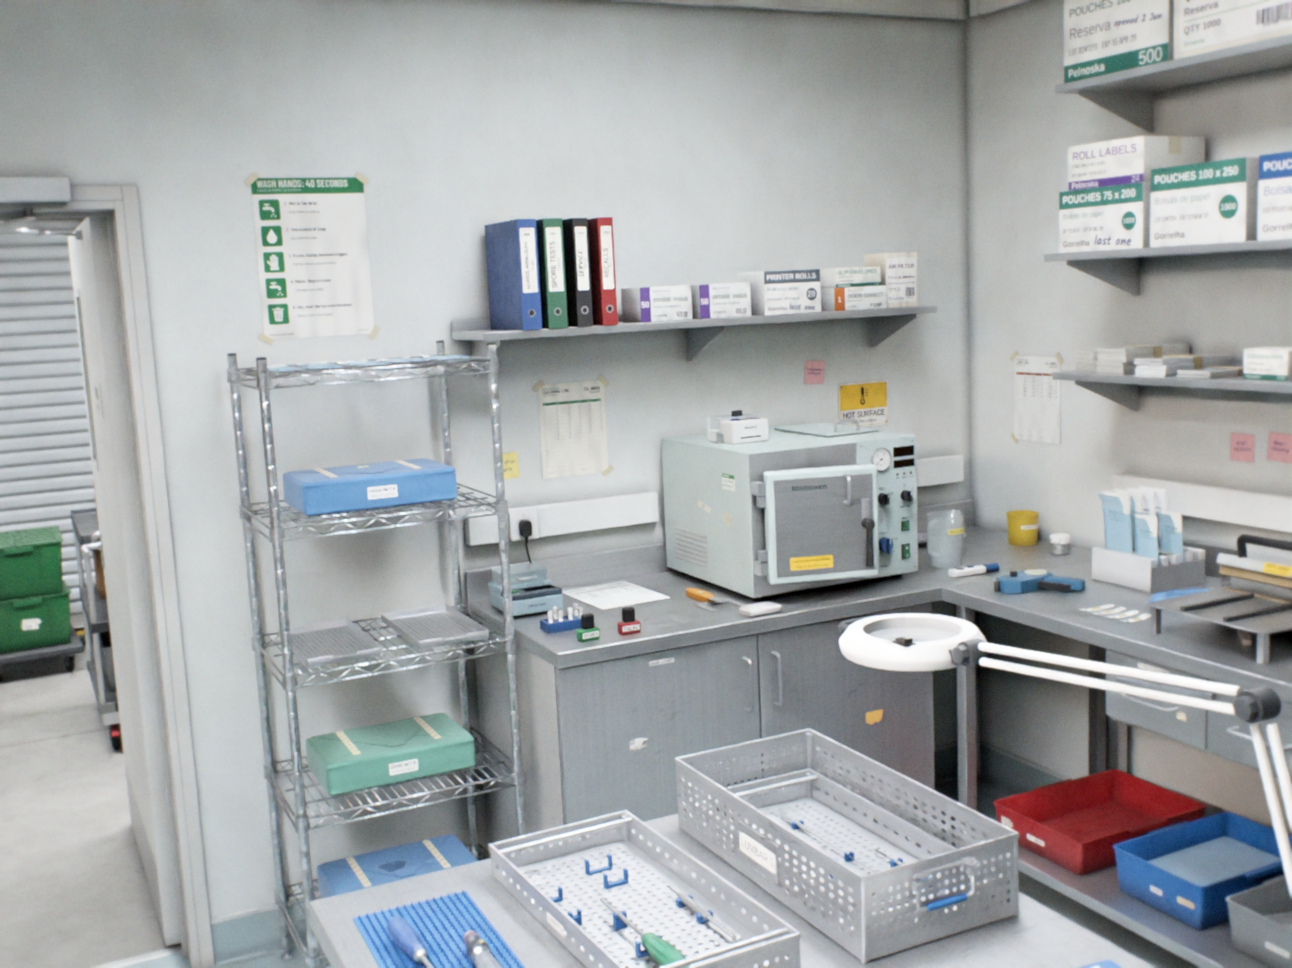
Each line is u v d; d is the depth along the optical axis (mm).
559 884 1978
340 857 3804
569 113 3865
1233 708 1210
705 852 2075
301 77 3524
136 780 4181
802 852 1822
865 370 4419
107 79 3319
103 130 3328
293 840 3738
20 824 4766
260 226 3518
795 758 2261
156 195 3398
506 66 3767
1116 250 3550
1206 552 3741
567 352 3943
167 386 3460
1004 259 4397
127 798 4972
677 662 3436
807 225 4260
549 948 1794
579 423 3983
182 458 3496
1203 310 3697
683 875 1970
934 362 4541
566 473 3982
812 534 3614
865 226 4358
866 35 4280
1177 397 3811
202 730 3595
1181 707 3049
